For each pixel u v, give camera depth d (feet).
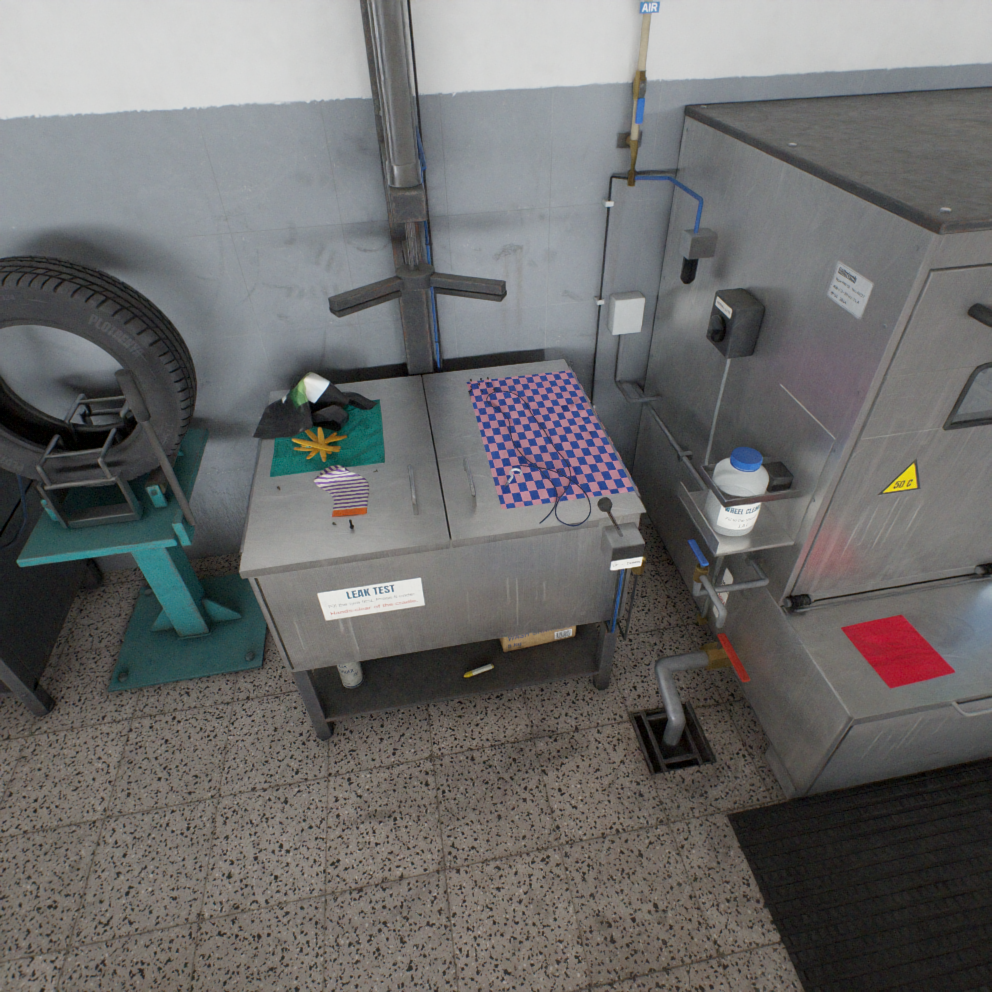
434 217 5.897
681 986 4.636
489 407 6.004
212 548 7.977
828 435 4.285
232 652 6.901
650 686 6.519
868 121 4.963
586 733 6.144
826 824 5.450
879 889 5.061
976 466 4.508
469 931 4.924
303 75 5.022
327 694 6.161
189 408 5.290
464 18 4.975
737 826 5.443
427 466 5.343
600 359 7.224
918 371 3.827
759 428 5.147
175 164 5.252
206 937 4.931
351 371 6.754
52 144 5.014
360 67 5.056
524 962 4.766
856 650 4.876
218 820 5.598
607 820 5.528
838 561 4.950
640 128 5.726
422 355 6.424
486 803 5.660
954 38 5.720
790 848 5.316
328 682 6.262
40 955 4.865
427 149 5.521
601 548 4.998
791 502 4.819
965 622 5.054
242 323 6.209
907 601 5.226
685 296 6.133
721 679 6.564
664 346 6.778
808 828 5.429
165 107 4.993
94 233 5.470
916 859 5.224
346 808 5.653
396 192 4.033
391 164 4.036
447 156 5.585
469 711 6.349
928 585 5.372
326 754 6.039
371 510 4.935
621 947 4.824
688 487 6.657
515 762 5.940
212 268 5.830
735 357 5.065
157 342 4.857
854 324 3.919
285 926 4.976
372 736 6.168
